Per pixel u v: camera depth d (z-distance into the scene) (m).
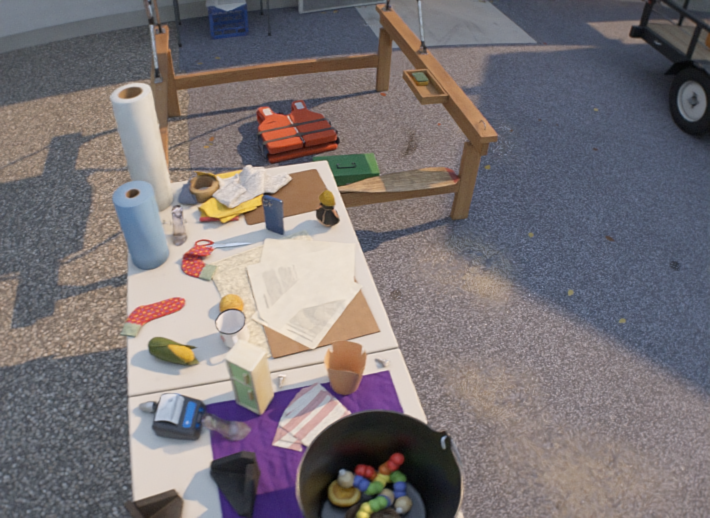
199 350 1.549
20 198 3.121
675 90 3.889
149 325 1.601
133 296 1.673
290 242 1.848
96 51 4.514
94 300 2.603
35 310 2.542
